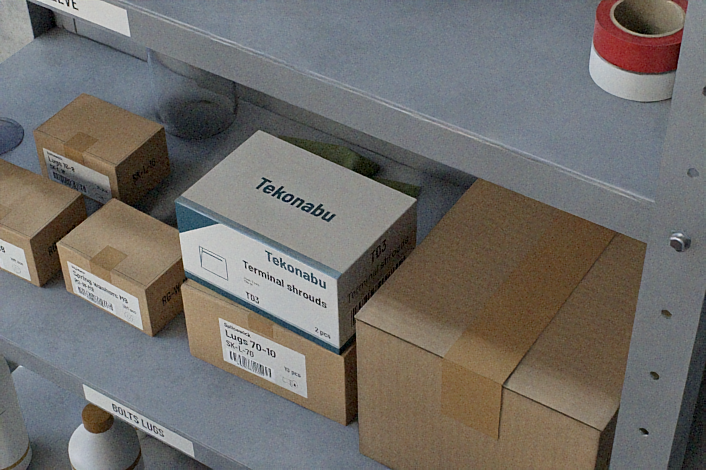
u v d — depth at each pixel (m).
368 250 1.070
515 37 0.830
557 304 1.033
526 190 0.767
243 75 0.844
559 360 0.994
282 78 0.826
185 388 1.192
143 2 0.865
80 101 1.393
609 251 1.076
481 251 1.079
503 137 0.761
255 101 1.483
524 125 0.768
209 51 0.849
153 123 1.365
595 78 0.793
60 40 1.577
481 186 1.135
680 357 0.773
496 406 0.995
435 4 0.857
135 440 1.485
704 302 0.744
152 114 1.474
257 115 1.470
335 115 0.819
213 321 1.169
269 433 1.154
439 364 1.005
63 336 1.240
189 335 1.202
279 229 1.086
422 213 1.351
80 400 1.741
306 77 0.813
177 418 1.168
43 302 1.271
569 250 1.076
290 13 0.853
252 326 1.141
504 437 1.013
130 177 1.345
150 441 1.691
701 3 0.631
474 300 1.040
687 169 0.692
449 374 1.004
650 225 0.727
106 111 1.381
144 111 1.478
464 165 0.783
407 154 1.399
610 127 0.765
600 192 0.737
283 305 1.107
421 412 1.053
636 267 1.062
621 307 1.032
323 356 1.114
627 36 0.765
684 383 0.783
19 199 1.285
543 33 0.832
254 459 1.135
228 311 1.148
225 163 1.146
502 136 0.761
